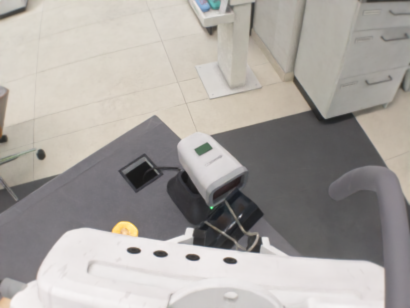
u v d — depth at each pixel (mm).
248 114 2116
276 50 2249
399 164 1844
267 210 1731
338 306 131
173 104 2192
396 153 1892
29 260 594
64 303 141
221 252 198
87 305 140
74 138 2067
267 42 2353
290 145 1964
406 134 1974
